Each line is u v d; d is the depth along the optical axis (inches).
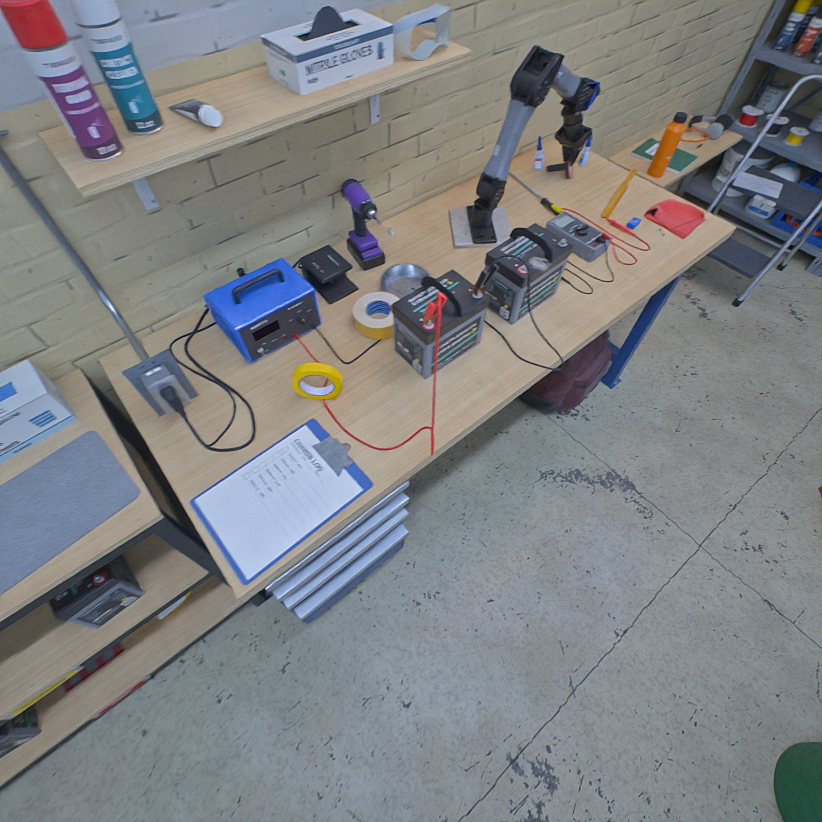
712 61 87.50
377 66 38.25
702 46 81.73
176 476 39.43
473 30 49.80
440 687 60.11
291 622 64.26
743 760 56.15
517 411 83.90
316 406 43.49
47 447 40.88
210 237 45.91
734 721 58.31
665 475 77.07
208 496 38.31
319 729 57.55
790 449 79.97
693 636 63.65
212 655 61.95
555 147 69.66
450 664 61.57
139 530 37.17
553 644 62.98
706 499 74.77
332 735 57.22
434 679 60.61
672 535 71.45
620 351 80.85
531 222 59.39
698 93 92.26
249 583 34.65
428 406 43.58
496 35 52.13
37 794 53.92
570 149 60.79
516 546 70.34
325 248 51.65
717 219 60.03
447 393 44.43
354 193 48.61
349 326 49.16
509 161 52.12
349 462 39.89
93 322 43.92
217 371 45.70
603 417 83.32
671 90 84.74
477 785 54.66
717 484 76.24
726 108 101.20
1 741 48.32
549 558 69.37
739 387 87.25
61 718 53.42
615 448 79.83
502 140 50.85
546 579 67.69
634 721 58.24
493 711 58.71
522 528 71.89
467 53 40.67
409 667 61.34
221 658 61.77
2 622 34.14
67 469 39.57
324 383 44.98
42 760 55.66
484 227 57.11
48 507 37.69
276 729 57.52
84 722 53.64
